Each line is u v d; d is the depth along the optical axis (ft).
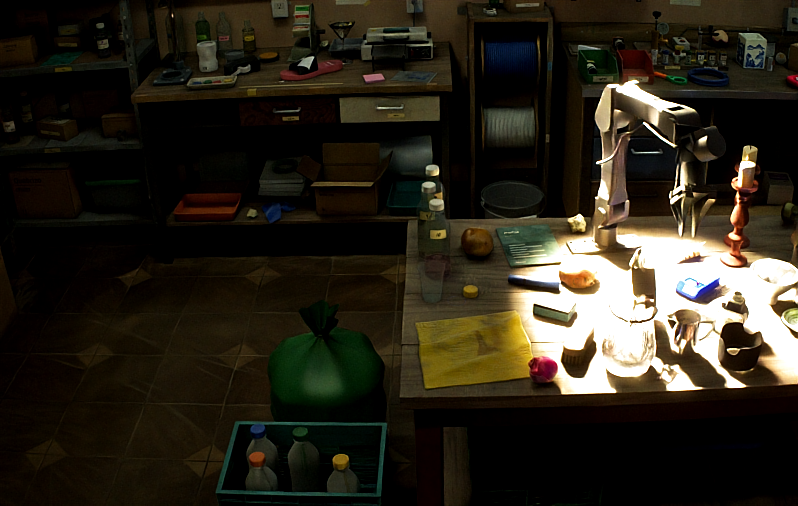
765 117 13.461
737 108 13.417
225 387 10.393
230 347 11.097
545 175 13.060
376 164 12.877
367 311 11.696
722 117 13.505
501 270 7.608
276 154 14.130
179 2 12.955
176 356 10.964
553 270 7.572
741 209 7.275
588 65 11.448
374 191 12.408
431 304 7.195
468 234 7.731
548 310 6.929
